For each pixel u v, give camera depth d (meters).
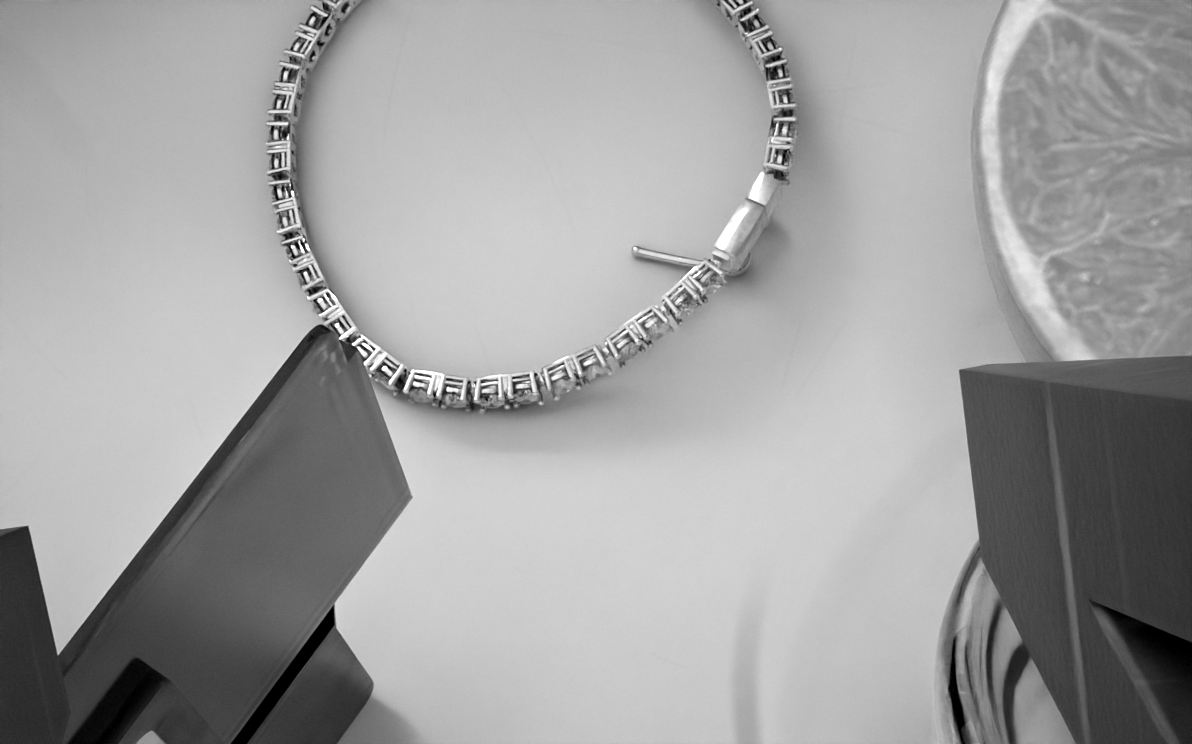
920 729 0.234
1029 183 0.221
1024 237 0.219
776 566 0.243
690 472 0.248
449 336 0.257
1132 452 0.097
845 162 0.260
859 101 0.262
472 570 0.246
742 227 0.251
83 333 0.262
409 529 0.249
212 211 0.266
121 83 0.274
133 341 0.261
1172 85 0.222
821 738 0.235
